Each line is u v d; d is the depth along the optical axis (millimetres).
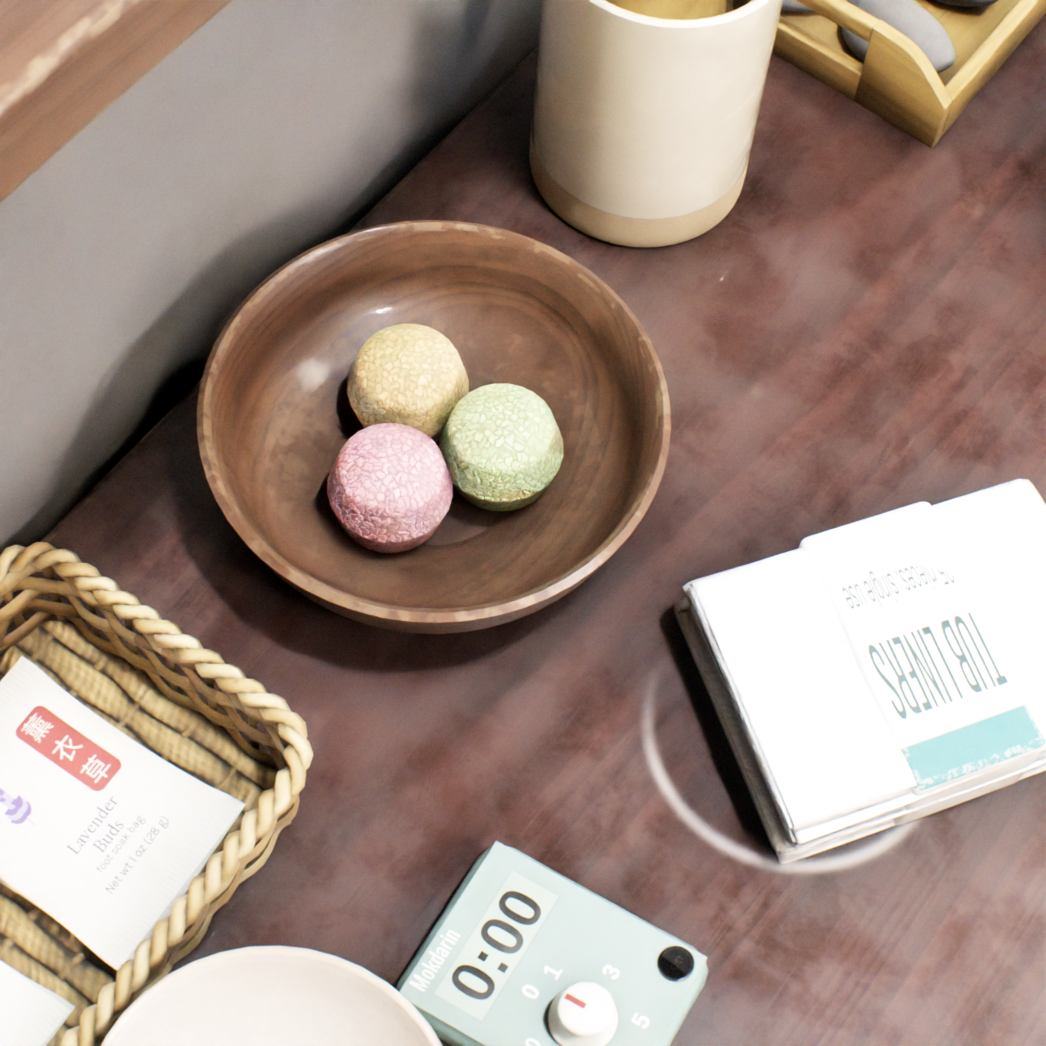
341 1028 638
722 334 847
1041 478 809
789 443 815
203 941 682
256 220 826
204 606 762
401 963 681
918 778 683
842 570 732
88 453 808
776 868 706
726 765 730
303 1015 640
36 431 760
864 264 872
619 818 716
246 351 776
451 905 675
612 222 858
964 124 924
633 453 767
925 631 718
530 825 714
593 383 796
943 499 801
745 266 869
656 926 692
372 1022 630
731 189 864
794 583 730
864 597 726
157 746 719
